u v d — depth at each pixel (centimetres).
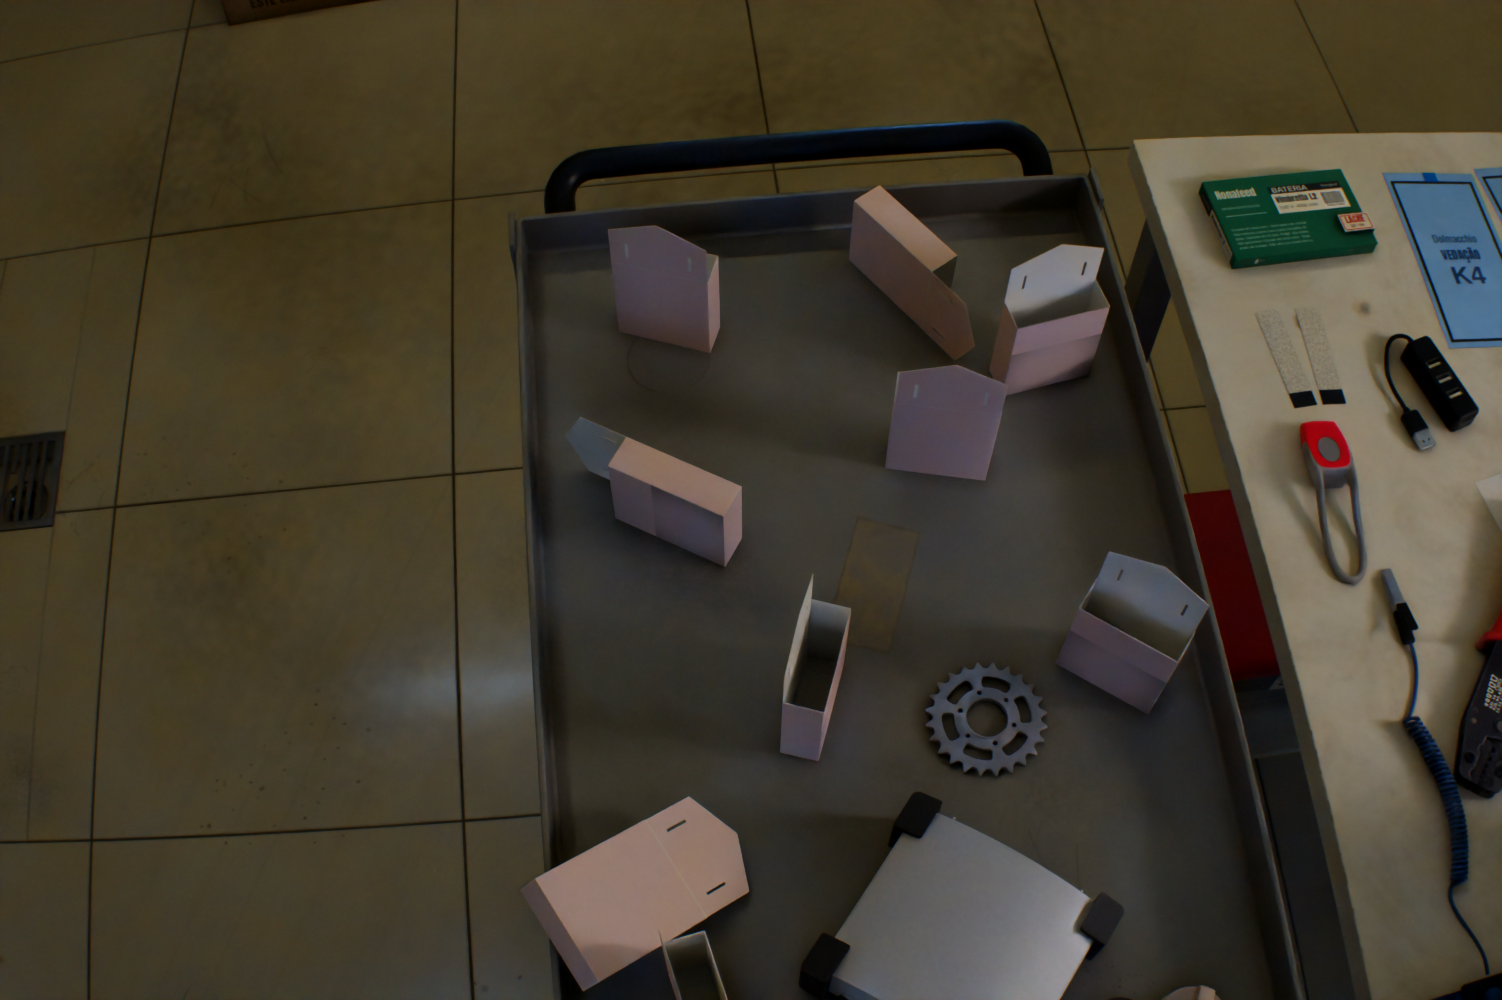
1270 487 99.7
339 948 163.0
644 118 223.9
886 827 87.5
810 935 84.3
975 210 109.6
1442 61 233.0
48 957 161.0
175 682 179.0
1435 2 240.7
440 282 208.8
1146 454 99.8
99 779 172.5
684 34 232.9
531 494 95.3
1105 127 223.2
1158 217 111.4
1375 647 93.7
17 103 229.8
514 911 165.5
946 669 92.4
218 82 230.0
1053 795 88.3
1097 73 229.0
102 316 207.0
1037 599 94.7
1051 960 78.7
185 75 231.1
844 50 231.0
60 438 196.8
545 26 234.3
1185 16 236.2
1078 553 96.3
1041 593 94.9
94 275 210.8
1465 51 234.6
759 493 98.6
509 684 179.3
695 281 97.7
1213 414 104.3
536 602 91.5
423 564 187.1
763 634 93.7
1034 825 87.4
